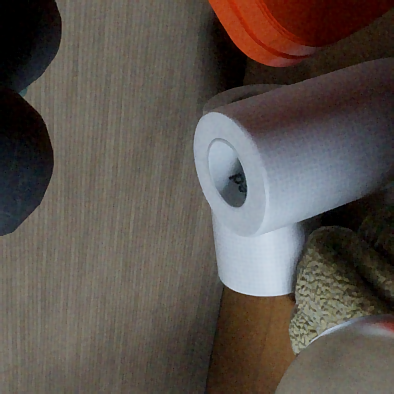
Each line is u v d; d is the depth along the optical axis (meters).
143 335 0.601
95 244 0.530
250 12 0.296
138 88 0.479
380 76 0.383
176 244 0.565
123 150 0.499
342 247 0.409
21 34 0.090
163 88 0.488
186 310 0.608
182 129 0.512
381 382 0.205
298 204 0.364
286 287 0.453
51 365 0.572
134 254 0.551
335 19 0.300
